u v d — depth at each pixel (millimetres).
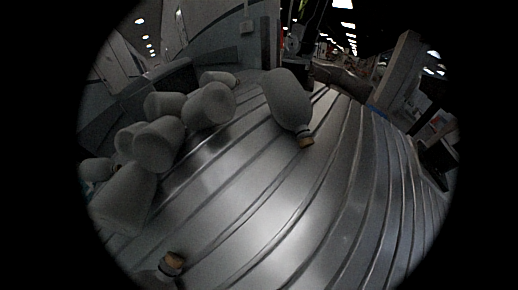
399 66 983
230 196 121
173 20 684
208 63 942
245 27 409
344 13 1433
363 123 212
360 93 909
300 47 204
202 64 1042
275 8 310
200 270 55
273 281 55
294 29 176
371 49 3947
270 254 77
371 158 146
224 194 123
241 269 69
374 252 55
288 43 221
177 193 122
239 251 78
